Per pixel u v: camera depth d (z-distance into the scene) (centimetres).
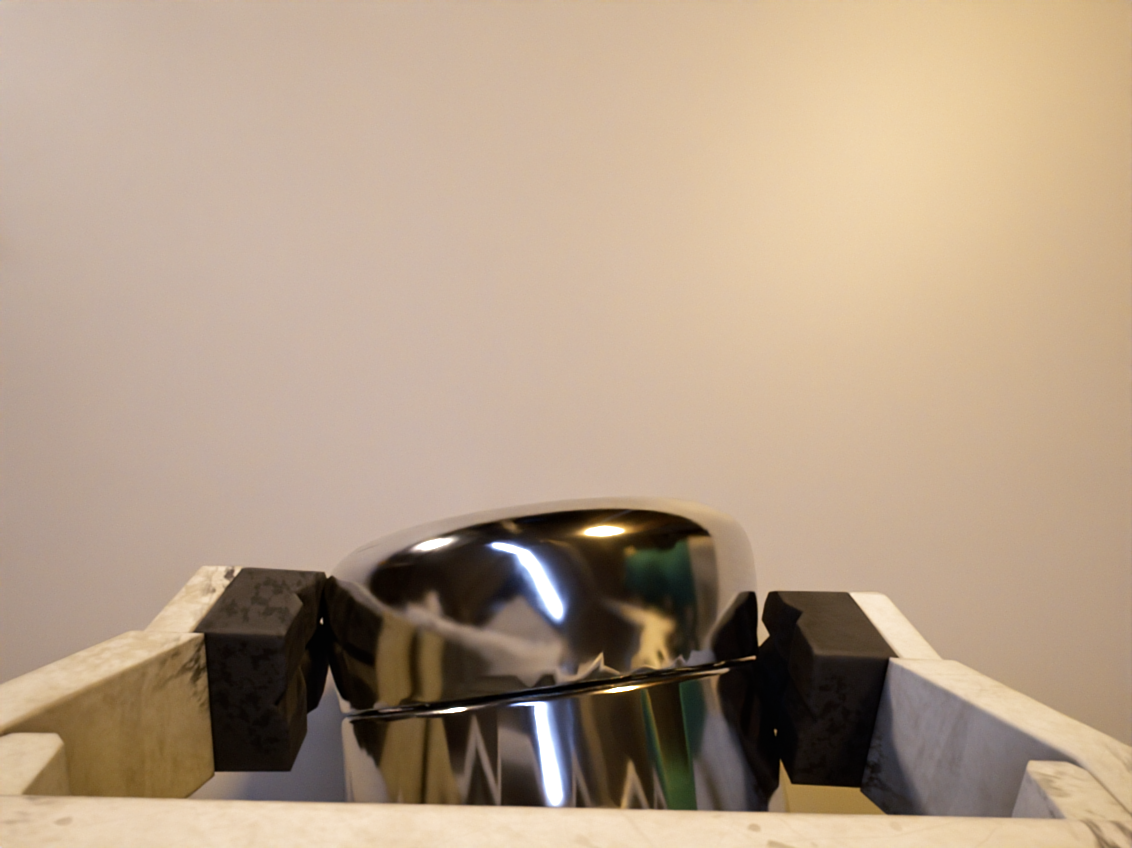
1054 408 14.6
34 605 13.1
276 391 14.4
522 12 17.2
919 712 8.0
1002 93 16.8
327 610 9.1
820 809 12.4
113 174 15.8
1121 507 14.1
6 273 15.0
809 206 15.9
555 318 15.0
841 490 14.0
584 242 15.5
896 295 15.3
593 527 8.0
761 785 8.2
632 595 7.8
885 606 9.4
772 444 14.3
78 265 15.1
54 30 16.8
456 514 13.8
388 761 7.9
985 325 15.1
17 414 14.2
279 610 8.4
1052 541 13.8
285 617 8.3
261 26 17.0
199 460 14.0
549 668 7.6
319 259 15.3
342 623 8.6
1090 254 15.6
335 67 16.7
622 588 7.8
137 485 13.8
